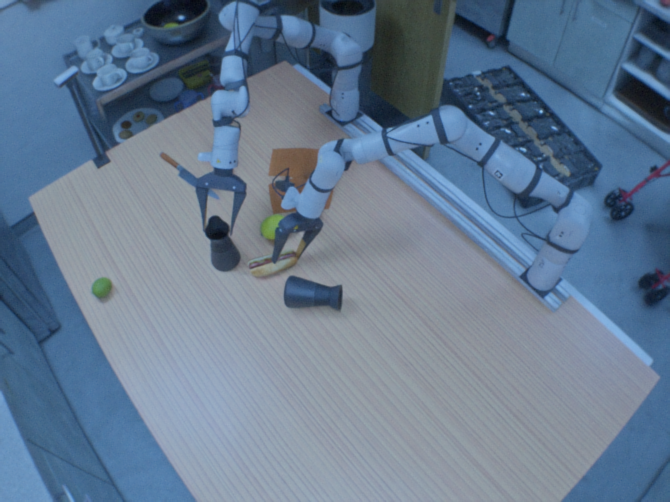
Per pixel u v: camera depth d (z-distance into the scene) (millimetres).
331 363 1424
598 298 2384
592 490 1856
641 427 2001
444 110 1243
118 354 1422
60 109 2277
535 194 1309
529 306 1528
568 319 1501
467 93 3018
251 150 1892
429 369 1414
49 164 2427
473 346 1454
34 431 1304
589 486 1867
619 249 2554
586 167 2705
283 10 2385
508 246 1621
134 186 1792
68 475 1334
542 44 3216
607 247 2561
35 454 1187
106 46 2128
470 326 1491
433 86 2478
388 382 1392
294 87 2106
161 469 1912
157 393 1359
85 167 1850
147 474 1896
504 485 1223
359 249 1643
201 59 2608
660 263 2503
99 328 1468
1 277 1818
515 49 3499
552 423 1316
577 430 1301
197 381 1384
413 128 1268
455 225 1698
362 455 1276
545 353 1438
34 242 2545
